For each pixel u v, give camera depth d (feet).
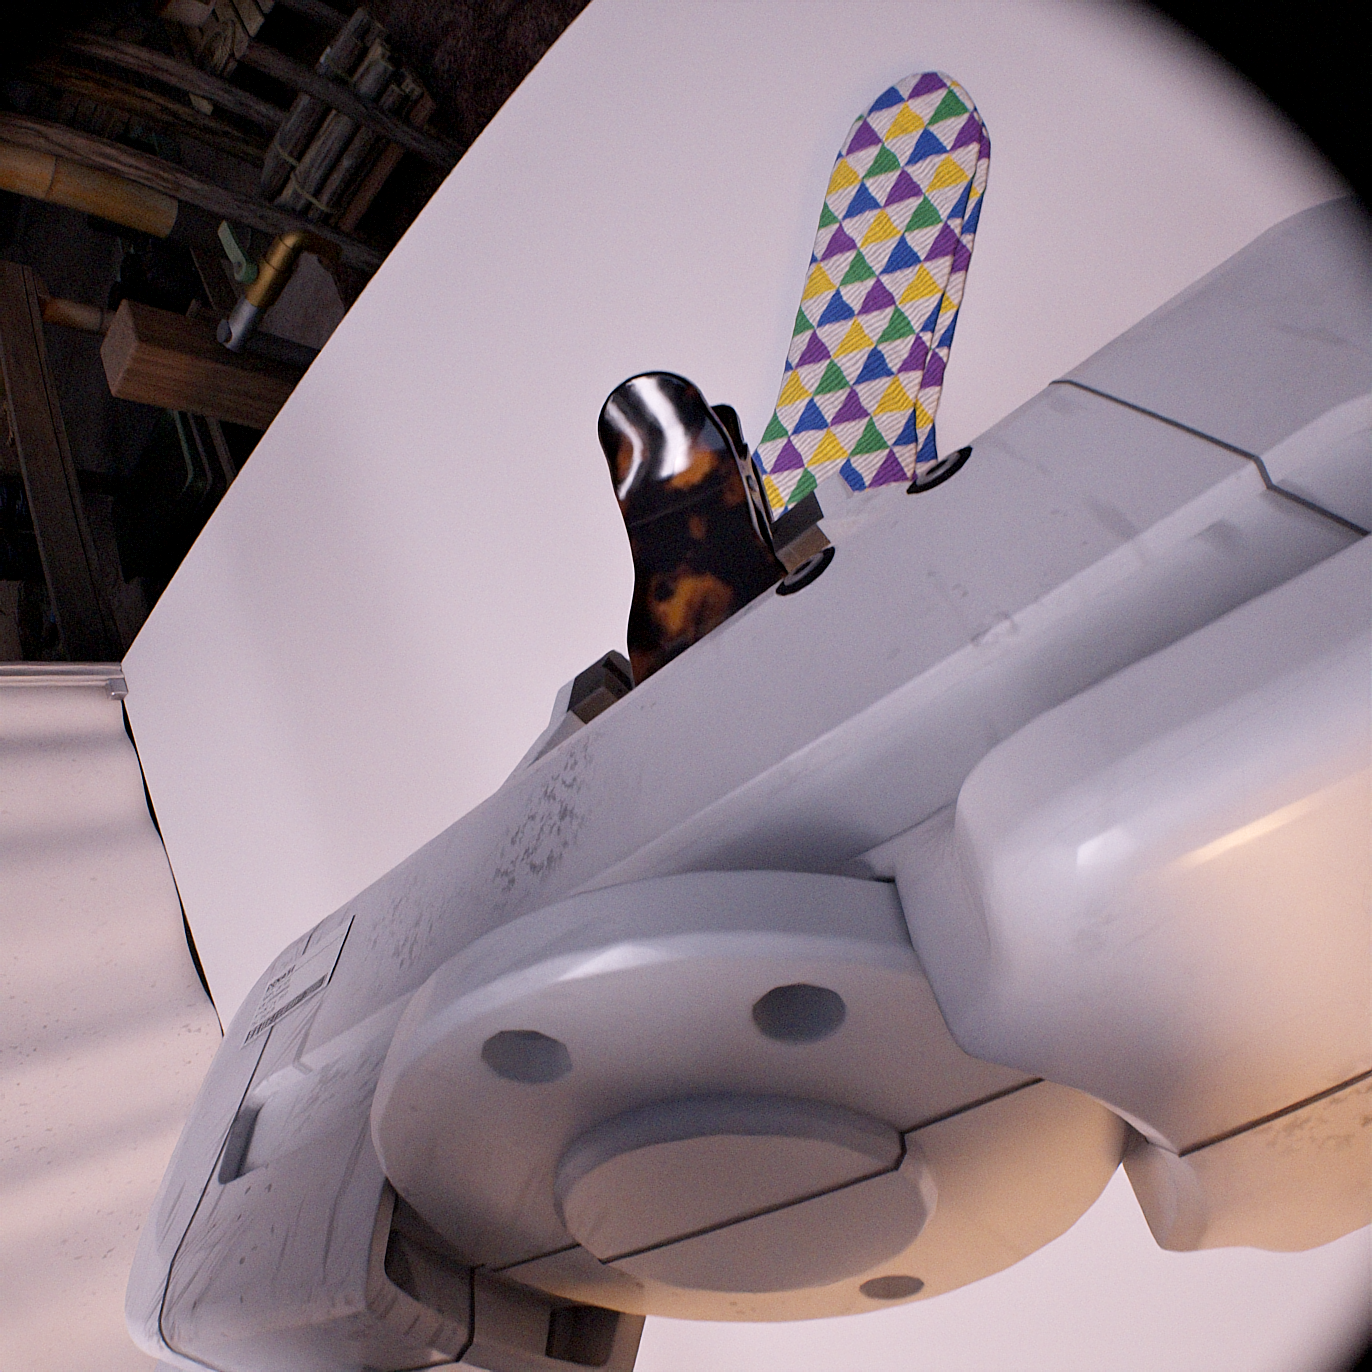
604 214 1.458
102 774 2.730
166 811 2.732
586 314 1.502
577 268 1.506
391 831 1.981
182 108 5.438
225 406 3.051
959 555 0.241
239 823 2.426
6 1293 1.883
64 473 4.389
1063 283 1.024
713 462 0.475
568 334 1.532
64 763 2.642
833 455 1.222
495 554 1.694
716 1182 0.198
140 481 6.253
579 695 0.501
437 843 0.405
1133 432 0.217
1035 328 1.053
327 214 4.957
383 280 1.844
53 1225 2.063
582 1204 0.210
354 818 2.068
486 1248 0.252
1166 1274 1.039
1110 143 0.959
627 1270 0.235
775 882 0.171
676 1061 0.182
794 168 1.231
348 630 2.018
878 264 1.149
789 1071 0.182
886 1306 0.262
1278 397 0.182
